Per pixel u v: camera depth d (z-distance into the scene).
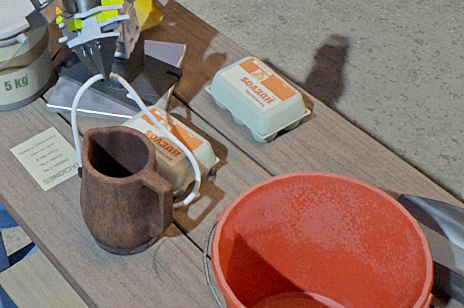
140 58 1.511
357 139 1.375
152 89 1.497
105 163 1.279
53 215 1.360
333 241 1.101
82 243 1.311
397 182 1.299
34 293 1.984
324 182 1.050
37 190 1.403
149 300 1.219
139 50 1.495
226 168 1.375
